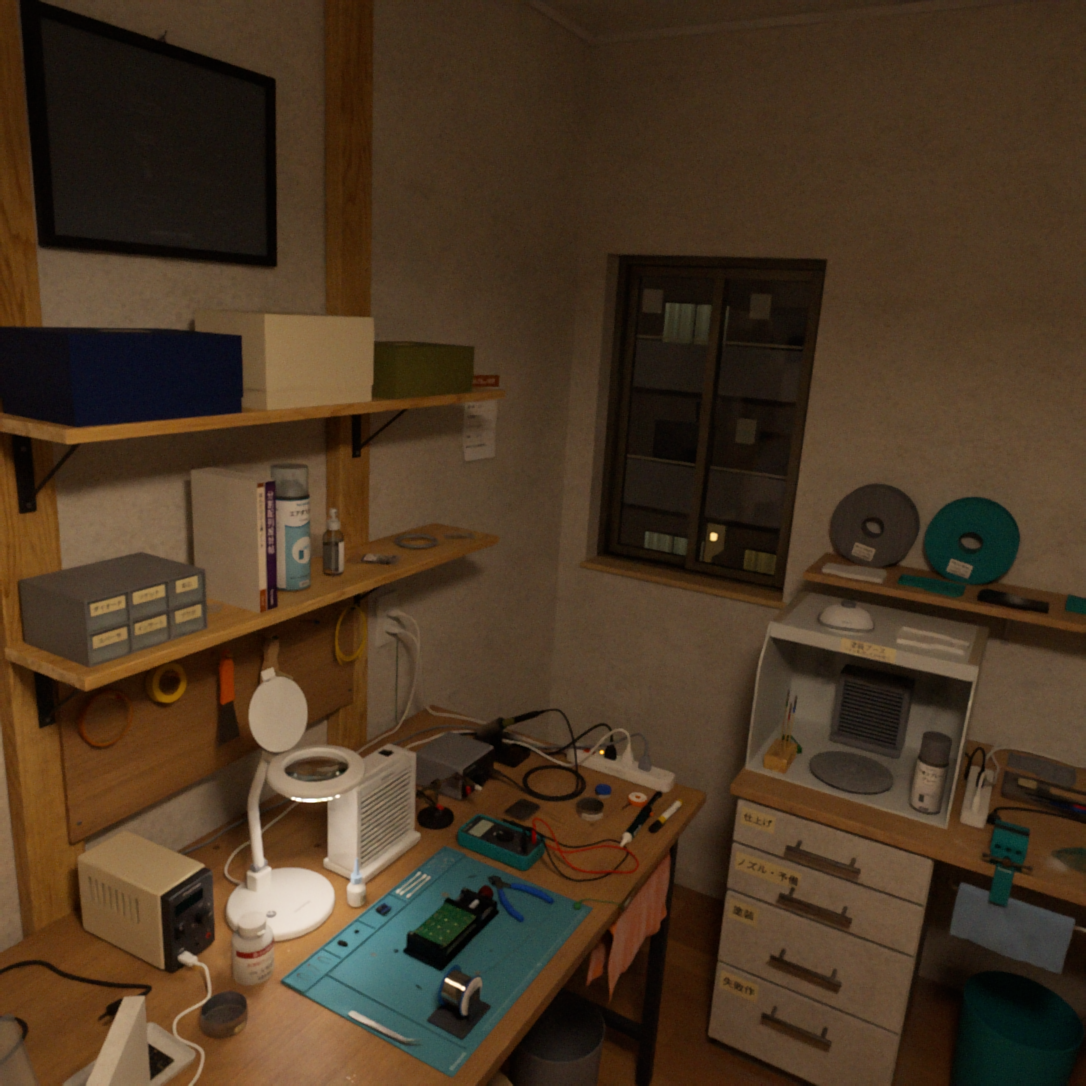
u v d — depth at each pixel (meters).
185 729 1.518
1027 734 2.175
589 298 2.530
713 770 2.621
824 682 2.219
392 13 1.719
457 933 1.347
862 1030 1.899
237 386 1.282
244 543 1.401
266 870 1.444
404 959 1.331
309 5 1.543
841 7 2.055
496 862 1.581
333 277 1.675
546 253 2.368
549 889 1.516
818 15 2.094
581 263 2.522
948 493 2.160
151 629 1.252
